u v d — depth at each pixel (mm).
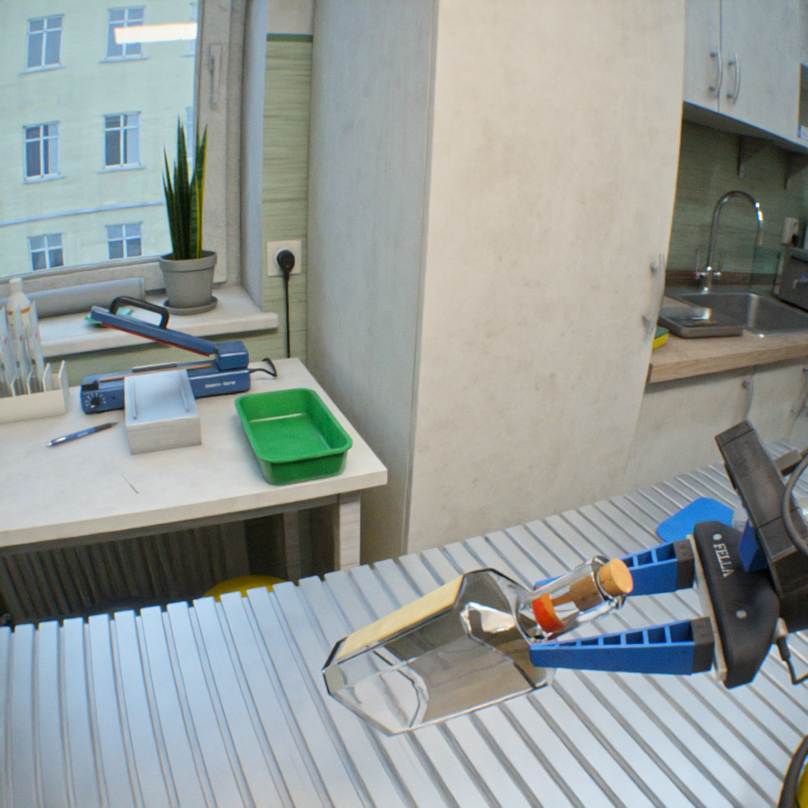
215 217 1476
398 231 884
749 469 290
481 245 845
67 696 538
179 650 630
